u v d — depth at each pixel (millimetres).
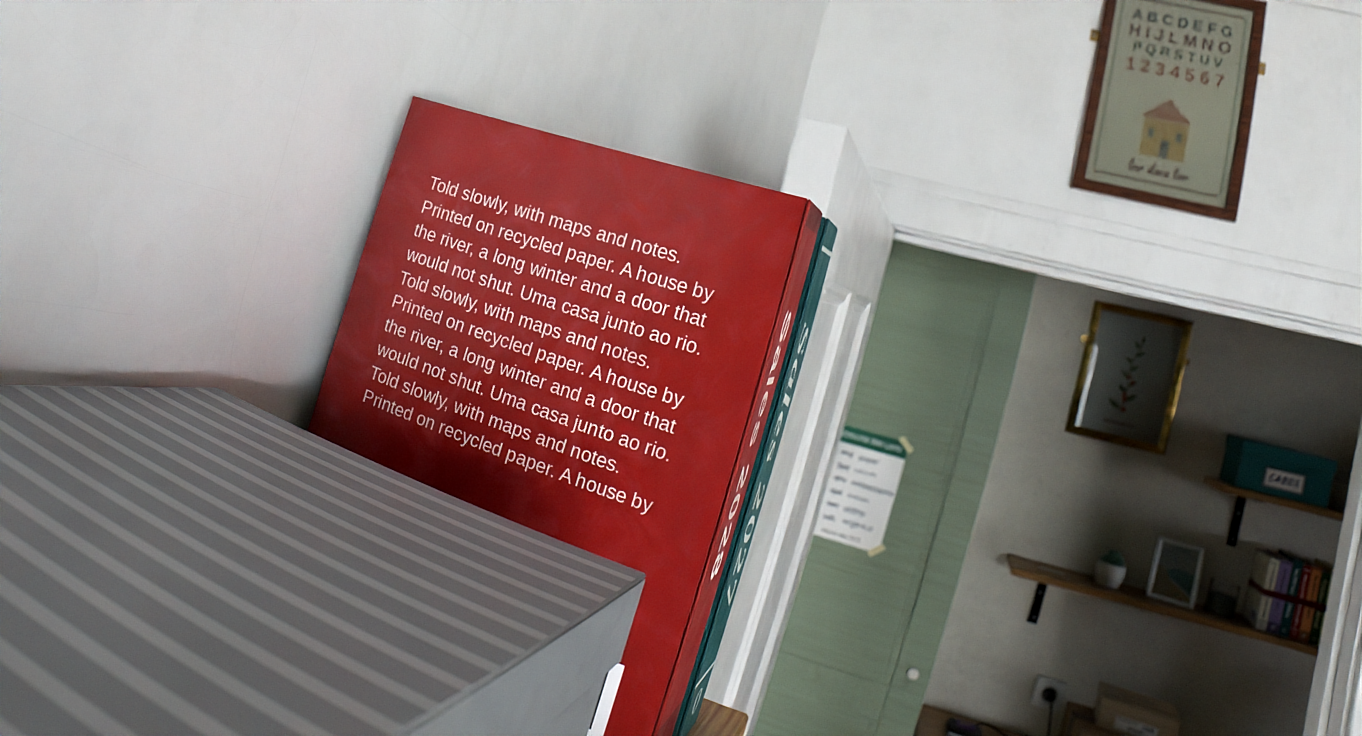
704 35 1097
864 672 2344
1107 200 1517
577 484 464
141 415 342
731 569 505
